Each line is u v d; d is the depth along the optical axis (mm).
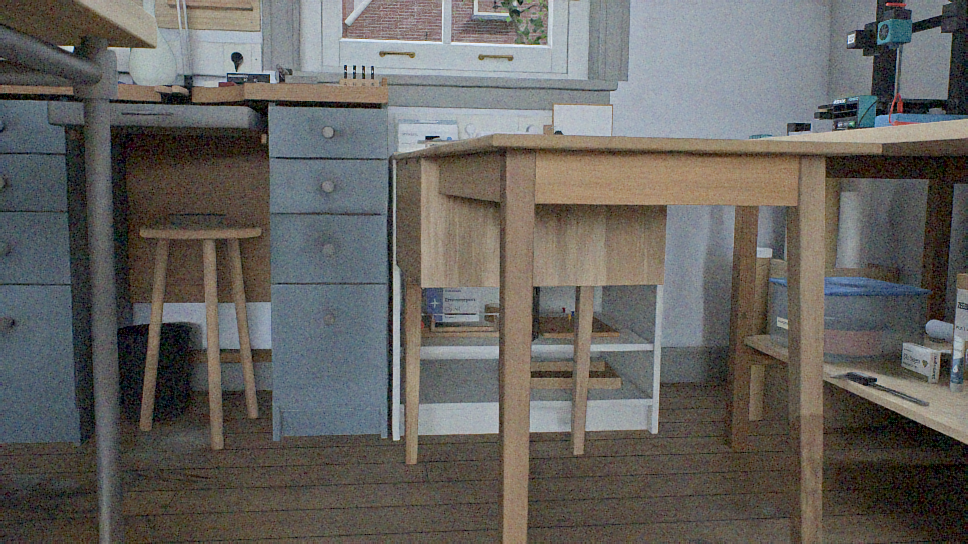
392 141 2777
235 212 2640
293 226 2188
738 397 2233
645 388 2430
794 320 1175
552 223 1681
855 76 2779
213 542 1638
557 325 2552
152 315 2253
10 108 2069
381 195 2208
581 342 2130
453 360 2825
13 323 2125
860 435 2389
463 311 2680
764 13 2892
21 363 2138
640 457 2173
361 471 2042
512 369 1078
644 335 2439
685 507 1847
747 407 2240
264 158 2634
